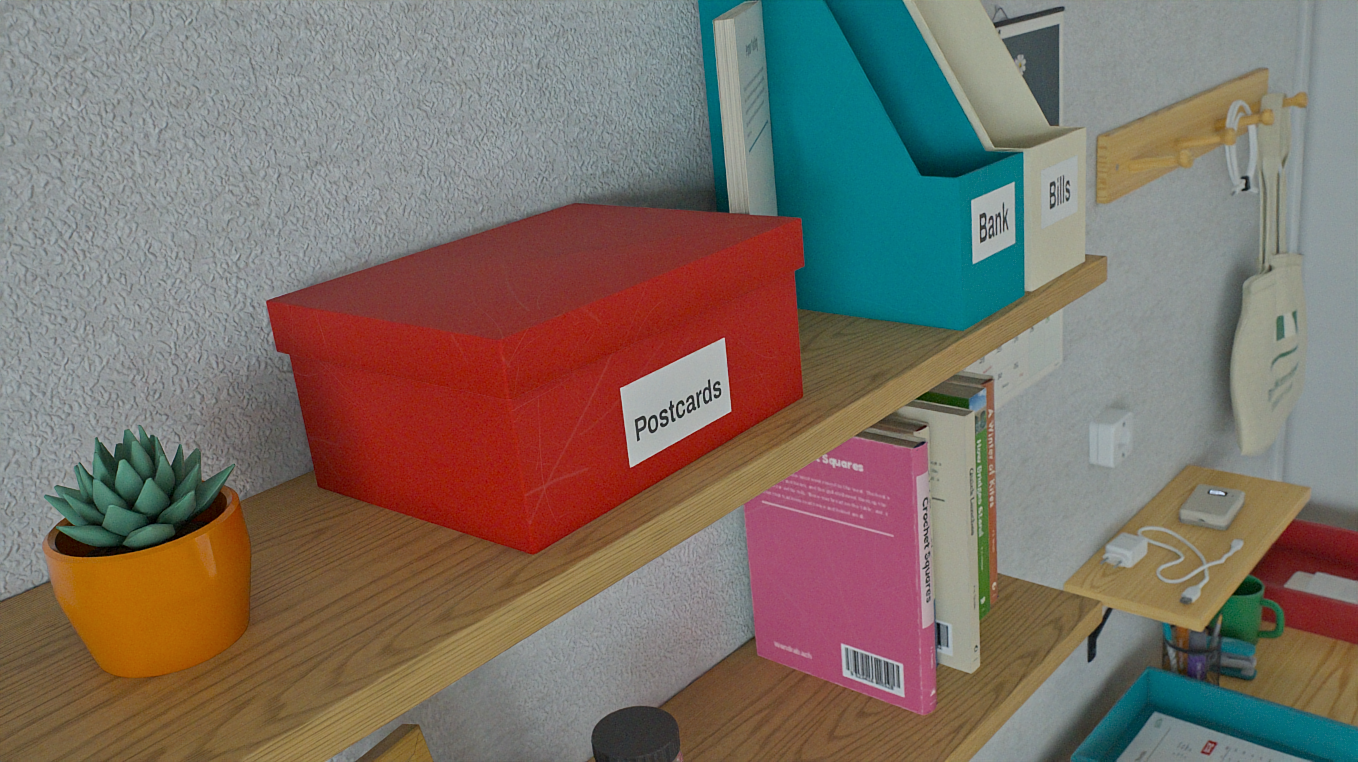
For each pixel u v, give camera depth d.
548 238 0.768
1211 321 1.946
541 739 0.949
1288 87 2.057
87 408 0.653
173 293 0.678
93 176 0.637
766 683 1.063
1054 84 1.415
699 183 0.990
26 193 0.614
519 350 0.586
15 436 0.628
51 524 0.648
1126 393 1.727
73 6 0.618
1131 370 1.728
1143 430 1.797
